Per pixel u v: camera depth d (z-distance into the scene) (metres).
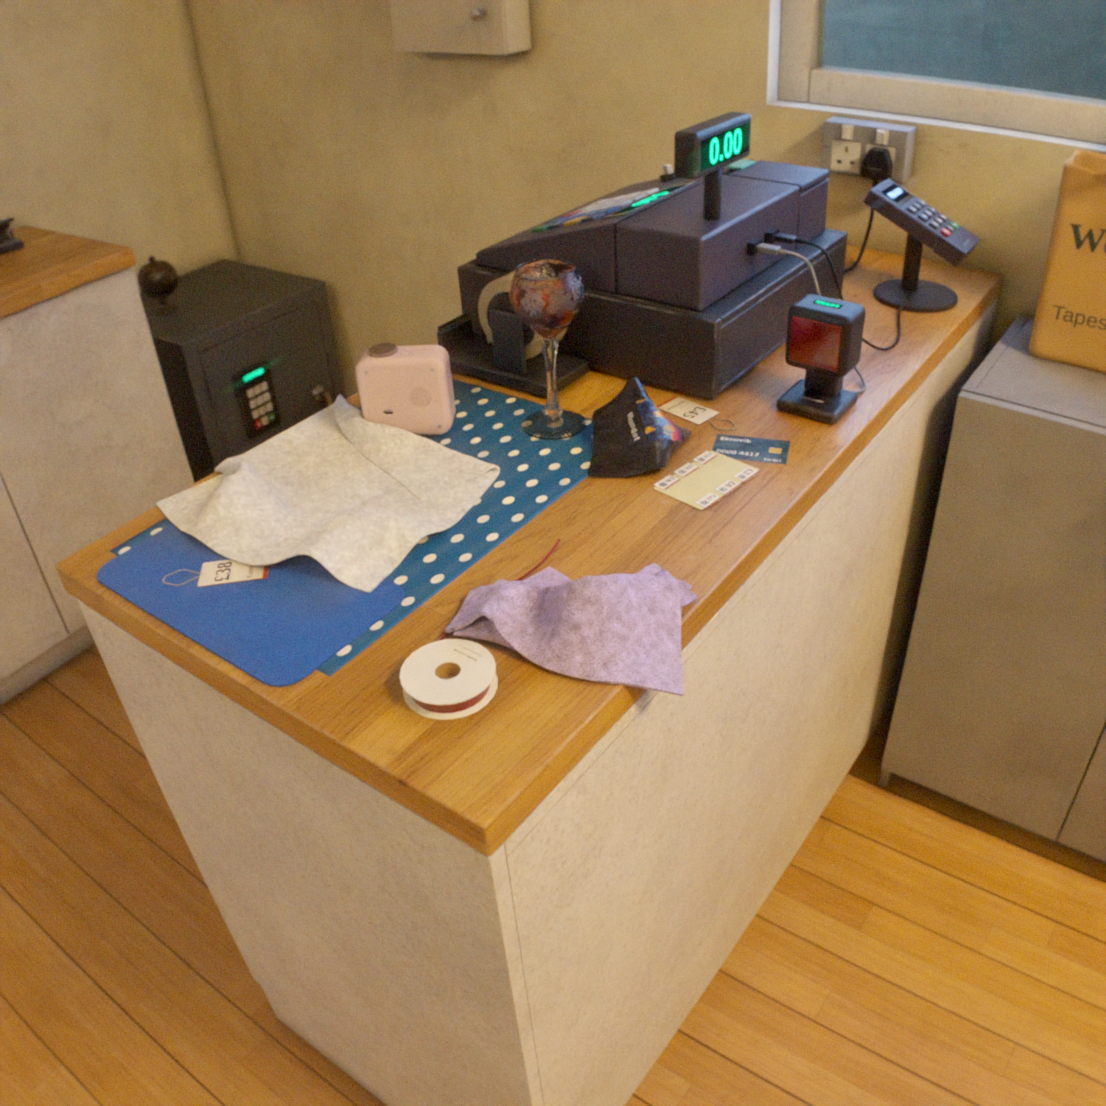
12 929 1.654
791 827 1.526
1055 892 1.625
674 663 0.851
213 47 2.403
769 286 1.244
